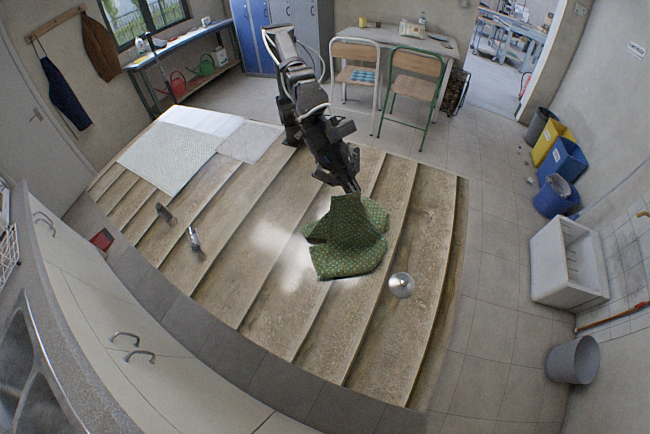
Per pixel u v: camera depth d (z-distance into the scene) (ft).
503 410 2.045
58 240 2.233
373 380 1.275
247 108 7.879
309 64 8.164
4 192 1.593
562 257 2.700
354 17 7.253
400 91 5.264
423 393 1.161
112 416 0.565
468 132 6.531
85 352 0.970
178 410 1.181
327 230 1.868
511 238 4.139
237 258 1.940
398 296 1.648
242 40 8.369
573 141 4.094
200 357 3.095
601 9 2.133
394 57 4.525
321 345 1.468
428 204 2.194
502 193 4.939
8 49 1.850
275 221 2.171
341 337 1.498
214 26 7.351
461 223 2.025
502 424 1.877
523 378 2.305
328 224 1.807
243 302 1.690
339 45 4.794
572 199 3.867
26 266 1.072
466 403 2.326
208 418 1.322
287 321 1.592
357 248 1.910
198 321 3.516
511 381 2.346
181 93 7.741
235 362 3.086
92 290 2.048
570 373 1.626
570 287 2.337
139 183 2.619
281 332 1.538
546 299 2.896
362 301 1.664
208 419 1.306
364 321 1.563
